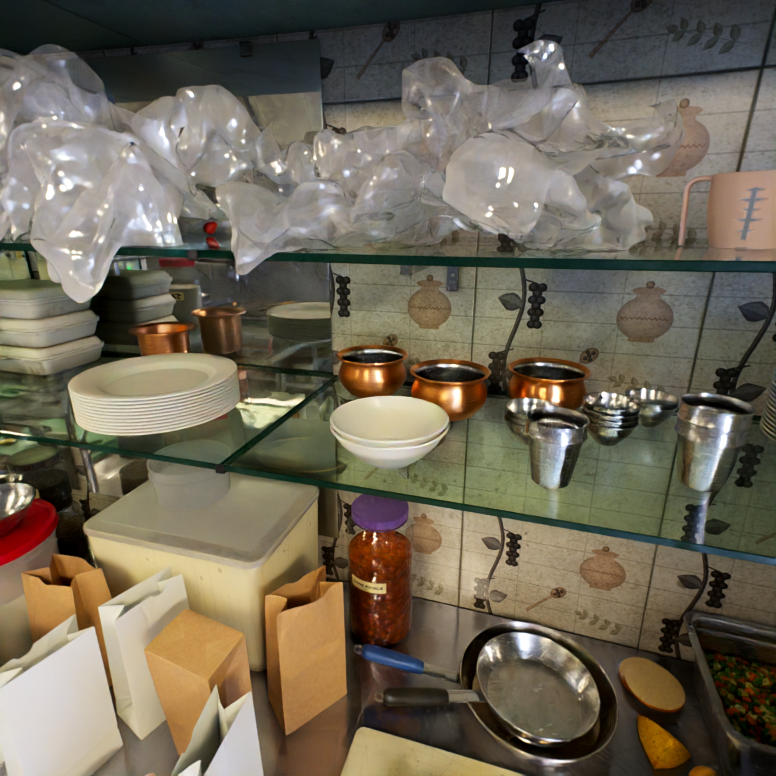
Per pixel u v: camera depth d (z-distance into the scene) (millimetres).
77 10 827
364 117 916
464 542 1136
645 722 896
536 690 962
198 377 874
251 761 709
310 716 916
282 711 880
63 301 1080
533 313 934
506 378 988
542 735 882
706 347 868
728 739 797
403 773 814
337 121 932
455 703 947
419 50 857
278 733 895
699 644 908
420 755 840
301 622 850
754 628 948
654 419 794
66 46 1007
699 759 862
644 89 784
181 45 975
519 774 814
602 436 732
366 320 1038
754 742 749
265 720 918
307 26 873
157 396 737
